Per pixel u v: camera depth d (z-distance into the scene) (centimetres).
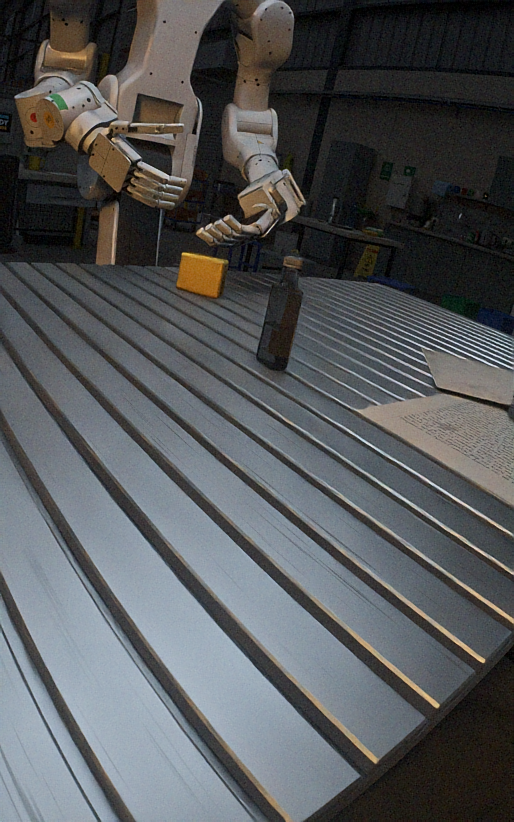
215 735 17.3
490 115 600.7
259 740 17.4
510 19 570.6
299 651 21.9
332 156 744.5
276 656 21.4
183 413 41.6
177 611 22.6
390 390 58.2
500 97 585.4
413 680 21.4
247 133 118.1
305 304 92.2
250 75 111.6
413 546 31.3
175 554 26.4
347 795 16.4
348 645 23.8
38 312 57.4
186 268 80.4
